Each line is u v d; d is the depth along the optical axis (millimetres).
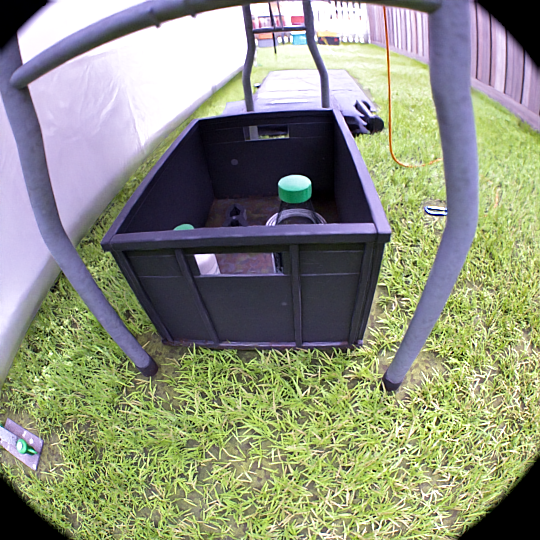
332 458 312
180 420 369
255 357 433
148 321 494
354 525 235
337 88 1505
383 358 403
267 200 692
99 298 306
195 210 587
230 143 614
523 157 782
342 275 319
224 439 347
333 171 639
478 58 1393
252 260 558
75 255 266
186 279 335
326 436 335
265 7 4356
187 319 403
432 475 263
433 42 105
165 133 874
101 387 392
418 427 313
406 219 616
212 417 371
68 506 252
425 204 650
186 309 386
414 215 603
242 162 644
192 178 568
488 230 542
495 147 861
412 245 558
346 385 378
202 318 387
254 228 287
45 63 121
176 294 366
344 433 325
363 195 321
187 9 108
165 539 237
